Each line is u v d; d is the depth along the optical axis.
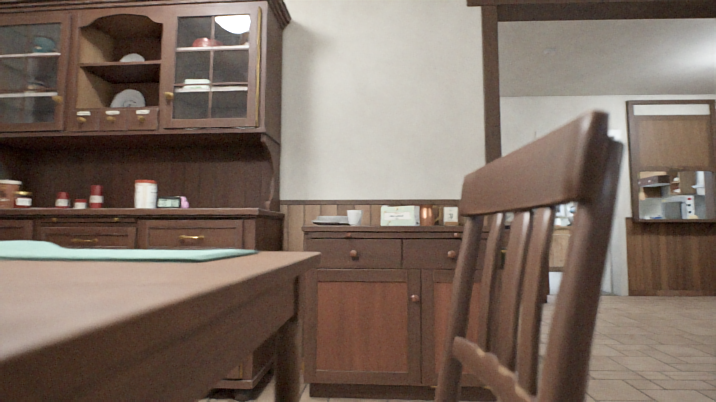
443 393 0.659
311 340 1.874
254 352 1.872
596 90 4.958
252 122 2.061
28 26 2.191
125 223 1.928
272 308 0.641
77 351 0.178
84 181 2.448
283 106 2.434
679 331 3.145
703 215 5.709
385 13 2.440
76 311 0.219
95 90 2.345
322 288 1.897
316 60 2.444
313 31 2.459
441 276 1.860
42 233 1.929
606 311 3.971
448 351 0.667
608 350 2.656
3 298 0.258
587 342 0.328
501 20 2.568
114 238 1.910
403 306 1.867
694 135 5.003
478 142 2.344
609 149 0.337
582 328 0.328
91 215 1.919
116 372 0.265
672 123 5.031
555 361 0.331
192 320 0.287
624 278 4.930
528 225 0.499
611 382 2.087
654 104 5.074
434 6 2.425
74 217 1.939
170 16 2.135
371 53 2.426
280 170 2.404
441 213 2.320
